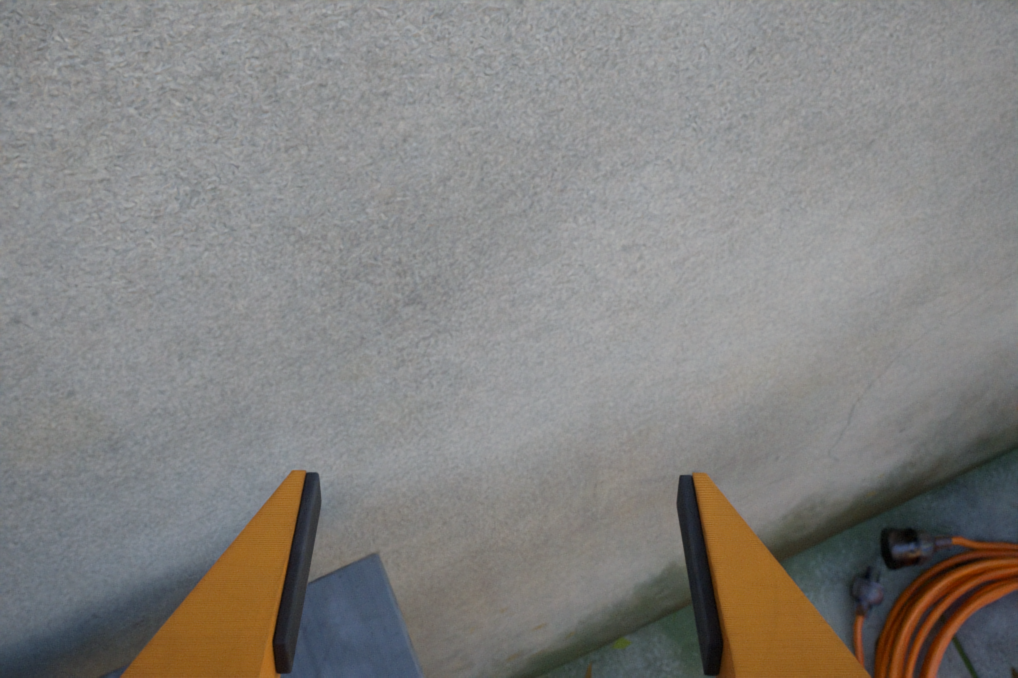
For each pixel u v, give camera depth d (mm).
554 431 767
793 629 155
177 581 709
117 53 355
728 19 472
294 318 520
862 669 149
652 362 740
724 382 827
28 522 571
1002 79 619
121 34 349
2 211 389
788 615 157
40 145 372
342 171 448
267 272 482
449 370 628
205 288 473
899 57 555
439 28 405
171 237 437
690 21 462
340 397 600
